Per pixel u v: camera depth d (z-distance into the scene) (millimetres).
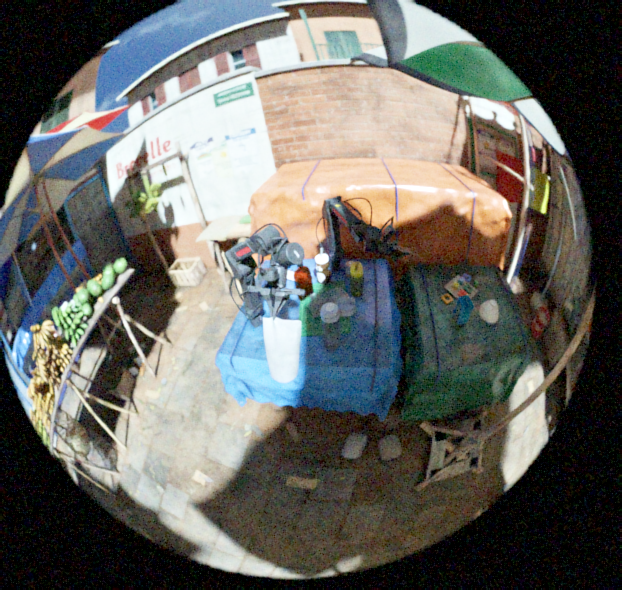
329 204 1125
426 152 1707
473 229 1212
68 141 788
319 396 1046
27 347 909
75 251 2140
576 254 666
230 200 2514
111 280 1529
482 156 1454
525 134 497
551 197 1079
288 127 1884
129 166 2371
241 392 1271
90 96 1431
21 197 526
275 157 2110
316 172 1649
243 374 1083
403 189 1236
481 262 1325
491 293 1049
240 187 2390
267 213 1516
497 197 1037
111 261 2992
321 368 955
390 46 193
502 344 783
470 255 1328
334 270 1412
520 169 1184
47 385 691
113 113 1376
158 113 1849
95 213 2527
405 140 1701
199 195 2537
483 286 1109
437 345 919
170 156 2021
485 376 755
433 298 1151
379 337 1006
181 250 3154
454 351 875
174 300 2811
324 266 1269
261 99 1718
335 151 1956
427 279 1269
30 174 493
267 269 665
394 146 1774
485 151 1399
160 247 3215
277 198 1452
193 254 3151
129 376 1788
